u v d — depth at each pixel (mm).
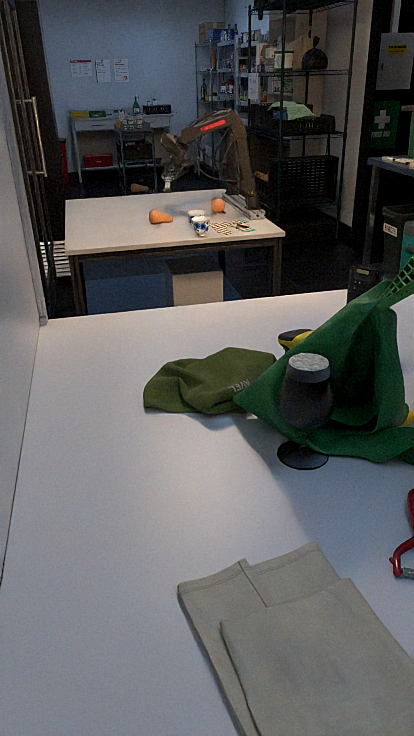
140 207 3124
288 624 627
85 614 667
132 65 8240
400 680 570
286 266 4514
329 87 5259
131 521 804
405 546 732
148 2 7924
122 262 4745
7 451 854
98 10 7837
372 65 4569
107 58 8128
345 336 863
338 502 827
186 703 569
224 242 2529
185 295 2775
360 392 1063
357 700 554
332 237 5138
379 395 903
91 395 1127
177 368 1136
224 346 1311
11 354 990
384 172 5746
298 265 4529
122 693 580
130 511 823
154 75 8364
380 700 557
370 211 3656
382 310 845
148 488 867
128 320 1468
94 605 678
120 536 779
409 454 919
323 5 4729
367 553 738
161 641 632
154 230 2649
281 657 595
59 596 691
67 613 669
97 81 8228
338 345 873
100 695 579
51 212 3985
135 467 915
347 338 865
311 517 801
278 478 880
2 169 1147
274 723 538
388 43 5062
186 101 8624
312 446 922
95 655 619
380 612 657
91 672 602
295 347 902
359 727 531
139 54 8195
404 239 3376
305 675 578
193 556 742
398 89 5392
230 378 1101
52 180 3889
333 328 867
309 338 889
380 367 884
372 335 899
